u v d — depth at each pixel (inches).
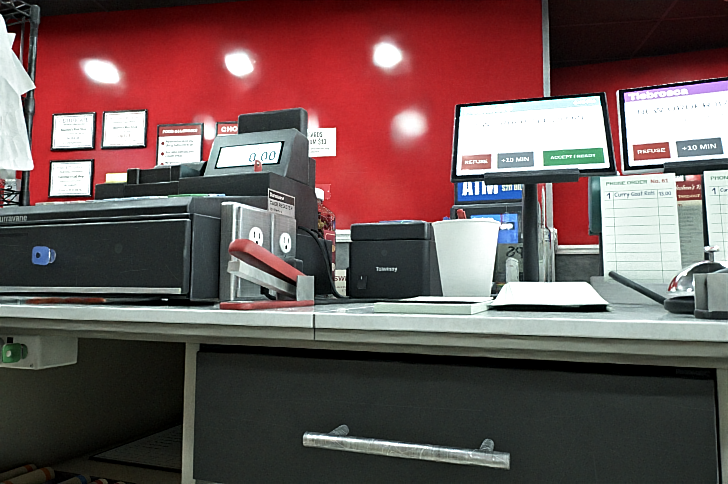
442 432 17.97
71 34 140.04
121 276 25.11
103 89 137.34
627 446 16.11
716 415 15.96
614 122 166.53
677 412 15.74
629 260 27.00
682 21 142.66
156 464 33.70
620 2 133.26
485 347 17.98
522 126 35.01
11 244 27.66
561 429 16.75
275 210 33.83
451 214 107.25
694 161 29.70
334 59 128.61
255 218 27.66
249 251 21.16
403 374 18.57
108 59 137.82
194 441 21.17
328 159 126.85
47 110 139.32
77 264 26.07
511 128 35.14
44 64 140.55
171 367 44.59
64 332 24.21
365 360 19.11
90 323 22.83
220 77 132.71
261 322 20.00
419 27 126.08
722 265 19.55
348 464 18.98
